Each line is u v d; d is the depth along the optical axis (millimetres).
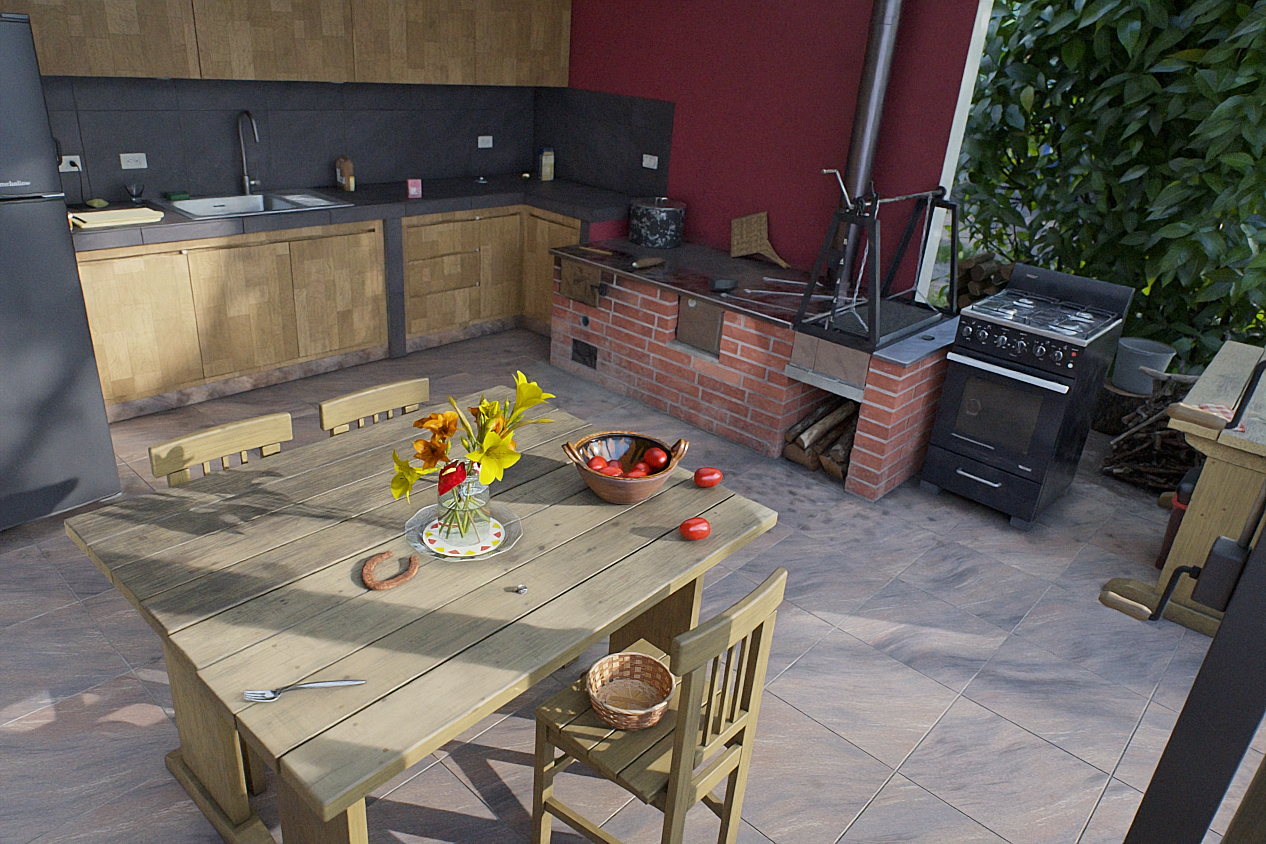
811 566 3307
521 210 5369
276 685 1450
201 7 3874
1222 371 3457
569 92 5621
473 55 5007
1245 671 1336
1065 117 5094
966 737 2528
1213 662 1364
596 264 4572
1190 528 3041
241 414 4153
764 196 4826
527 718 2464
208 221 3956
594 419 4417
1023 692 2731
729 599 3069
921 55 4044
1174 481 4055
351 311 4705
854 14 4211
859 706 2614
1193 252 4288
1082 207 4895
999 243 6375
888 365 3588
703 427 4385
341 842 1527
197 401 4233
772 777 2333
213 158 4439
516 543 1907
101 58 3656
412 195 4832
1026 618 3101
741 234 4932
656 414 4537
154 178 4263
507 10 5077
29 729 2289
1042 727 2591
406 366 4892
